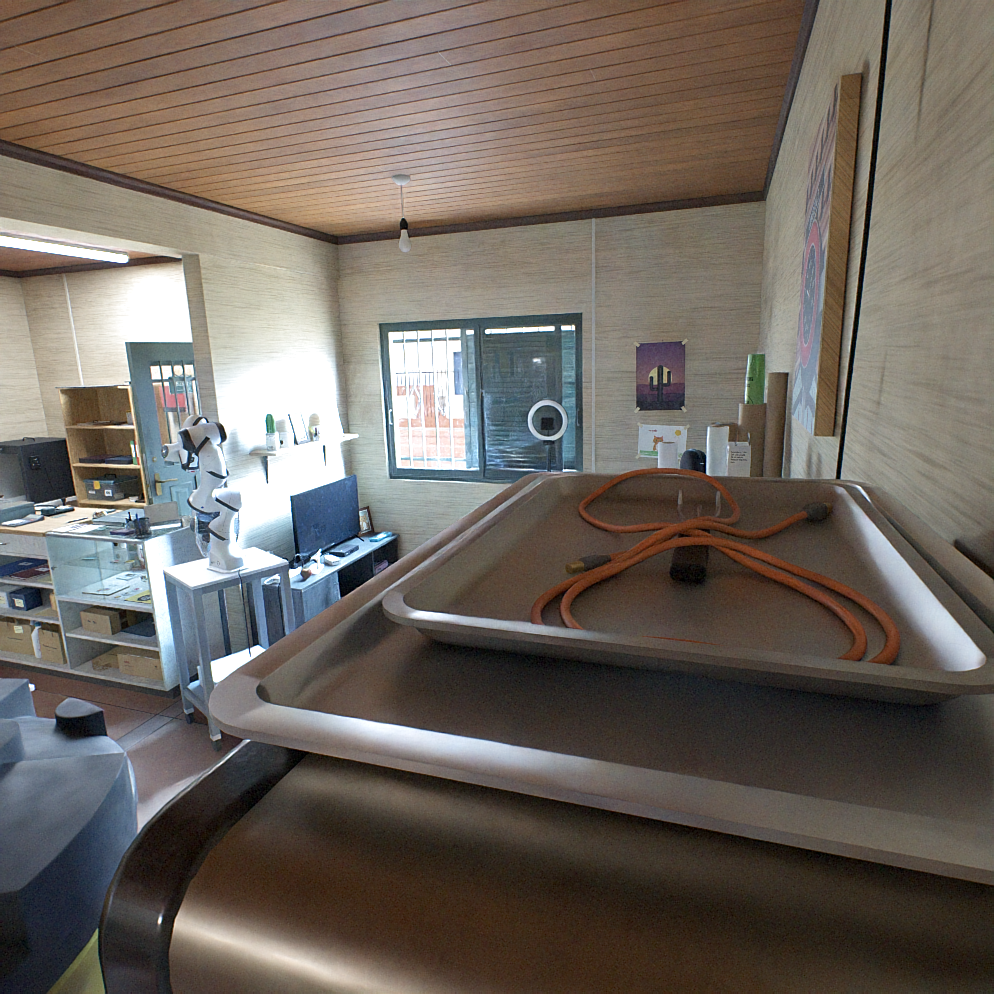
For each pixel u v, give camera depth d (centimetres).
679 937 16.6
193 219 329.5
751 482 59.4
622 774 19.4
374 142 256.4
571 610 35.9
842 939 16.4
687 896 17.8
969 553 47.7
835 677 24.5
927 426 58.9
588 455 422.3
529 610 36.1
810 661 25.1
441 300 434.1
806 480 61.0
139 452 509.8
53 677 387.4
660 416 401.5
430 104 219.8
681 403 395.4
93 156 262.3
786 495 58.3
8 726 114.4
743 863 18.9
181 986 18.8
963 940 16.2
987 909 17.1
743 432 192.8
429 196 344.7
